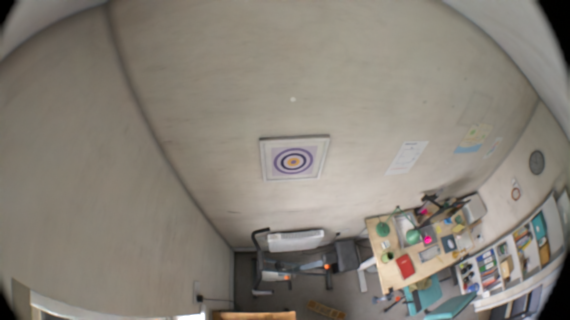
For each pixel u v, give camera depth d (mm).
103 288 293
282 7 415
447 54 473
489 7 104
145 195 627
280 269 1220
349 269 1089
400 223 1479
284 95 638
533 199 579
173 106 626
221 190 1059
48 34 119
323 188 1112
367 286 1703
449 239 1264
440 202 1585
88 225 316
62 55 196
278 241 1542
